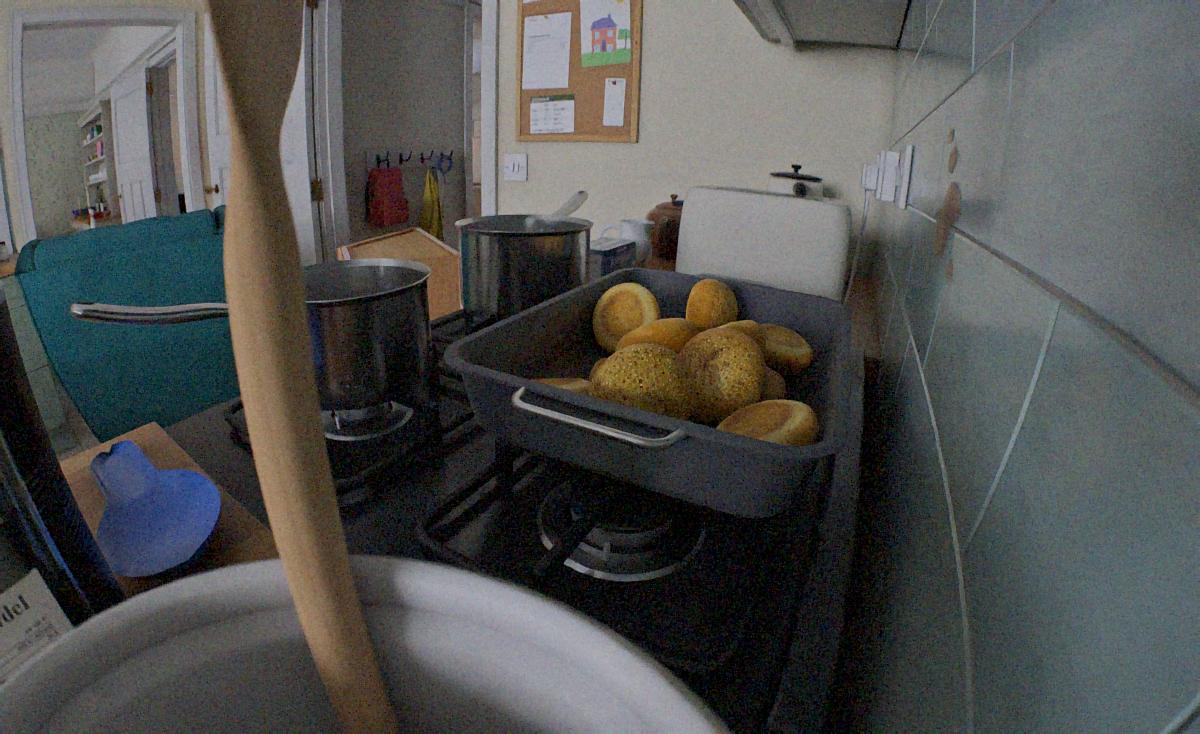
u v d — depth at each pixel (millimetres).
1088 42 90
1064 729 56
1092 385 89
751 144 1174
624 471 309
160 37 2481
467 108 2922
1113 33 75
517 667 82
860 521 458
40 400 1567
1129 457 67
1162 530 51
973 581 133
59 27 1585
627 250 908
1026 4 138
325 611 75
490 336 395
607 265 846
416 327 425
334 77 1943
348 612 77
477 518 348
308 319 365
